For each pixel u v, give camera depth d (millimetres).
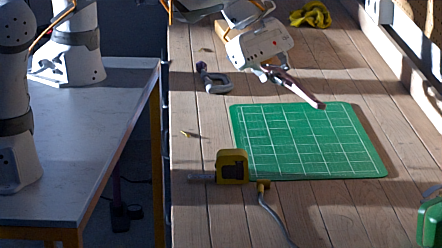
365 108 2226
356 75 2464
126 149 4310
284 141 2025
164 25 4221
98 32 2392
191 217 1693
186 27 2929
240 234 1631
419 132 2078
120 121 2140
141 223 3610
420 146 2002
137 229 3563
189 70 2514
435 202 1510
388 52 2537
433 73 2267
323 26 2904
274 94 2325
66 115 2179
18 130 1783
